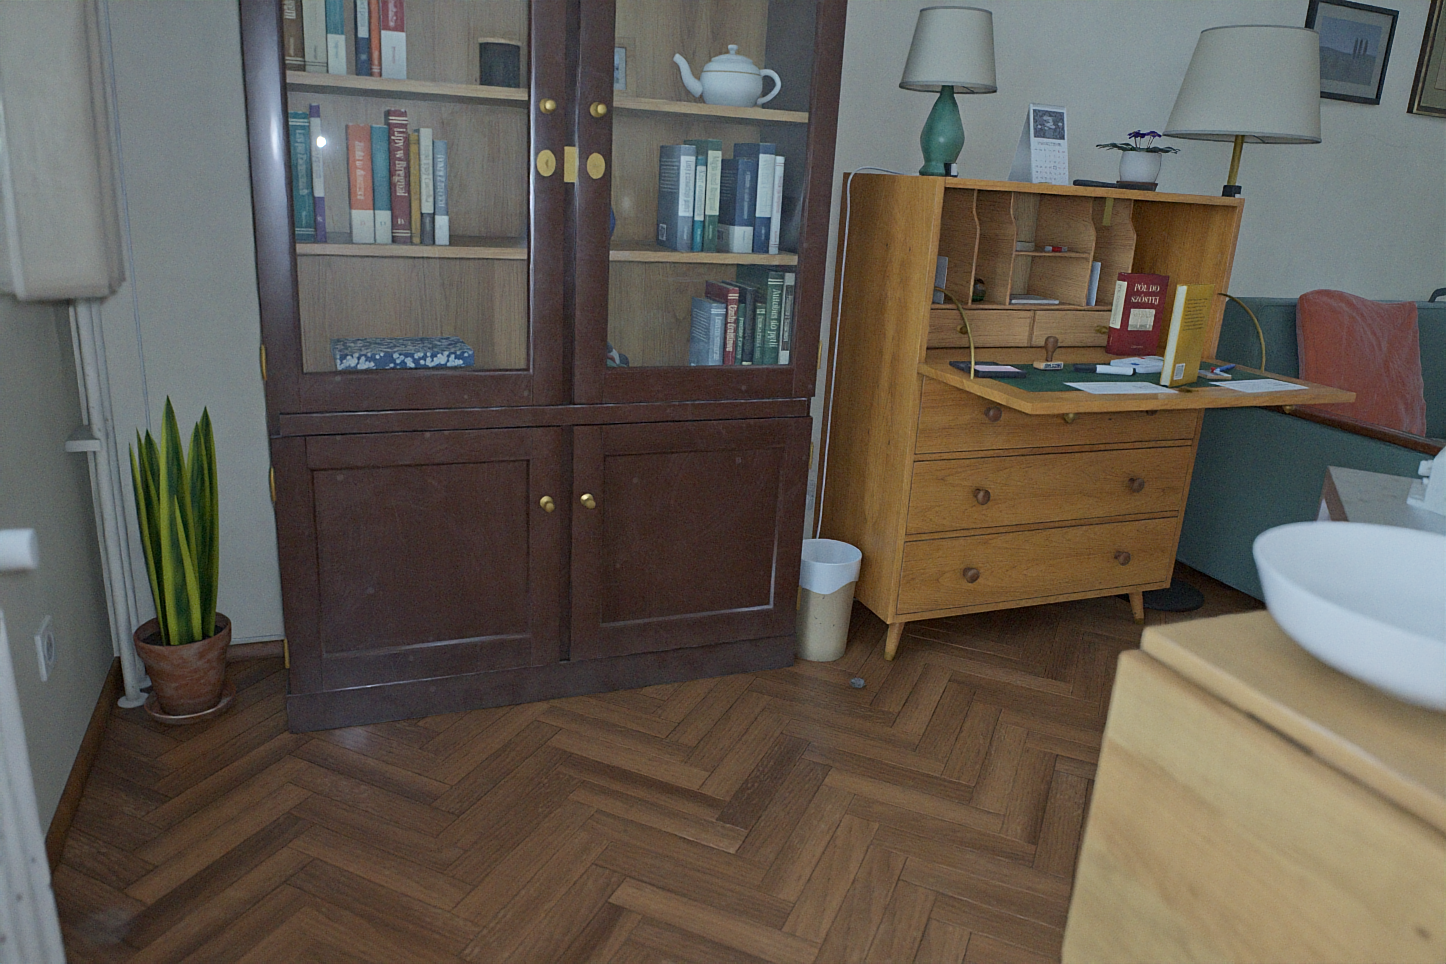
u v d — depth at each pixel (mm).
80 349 1849
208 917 1502
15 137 1145
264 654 2278
